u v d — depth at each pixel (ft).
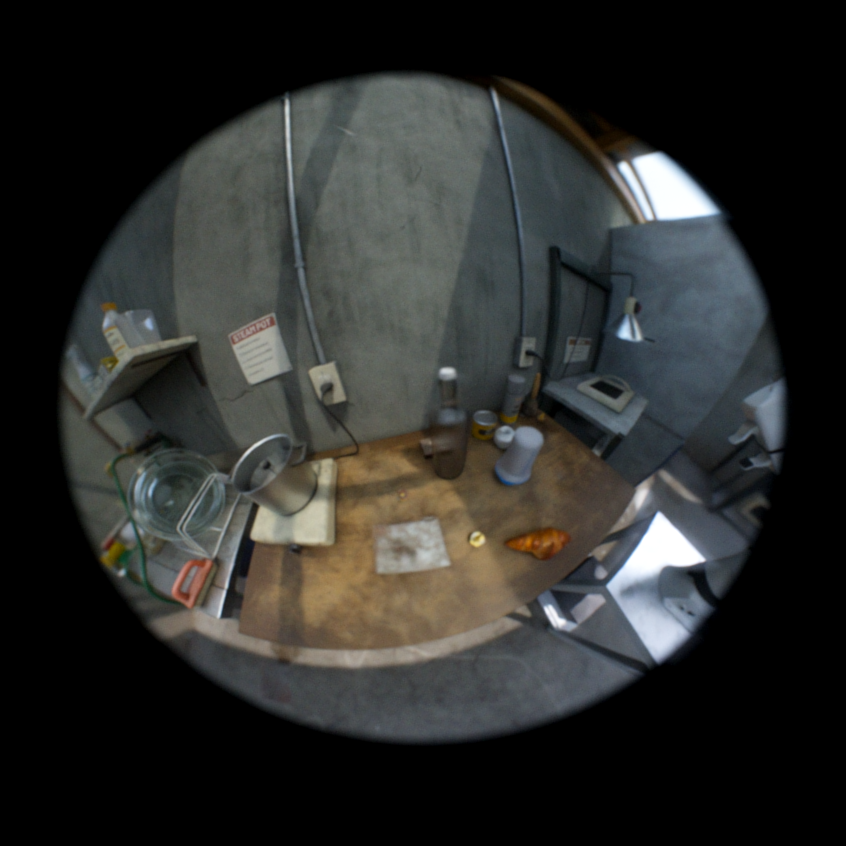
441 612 0.430
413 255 0.955
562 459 1.265
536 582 0.469
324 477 1.215
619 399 1.347
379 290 1.078
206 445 1.143
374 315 1.190
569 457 1.257
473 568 0.665
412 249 0.920
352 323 1.175
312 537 0.731
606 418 1.268
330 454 1.730
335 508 1.131
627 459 1.867
